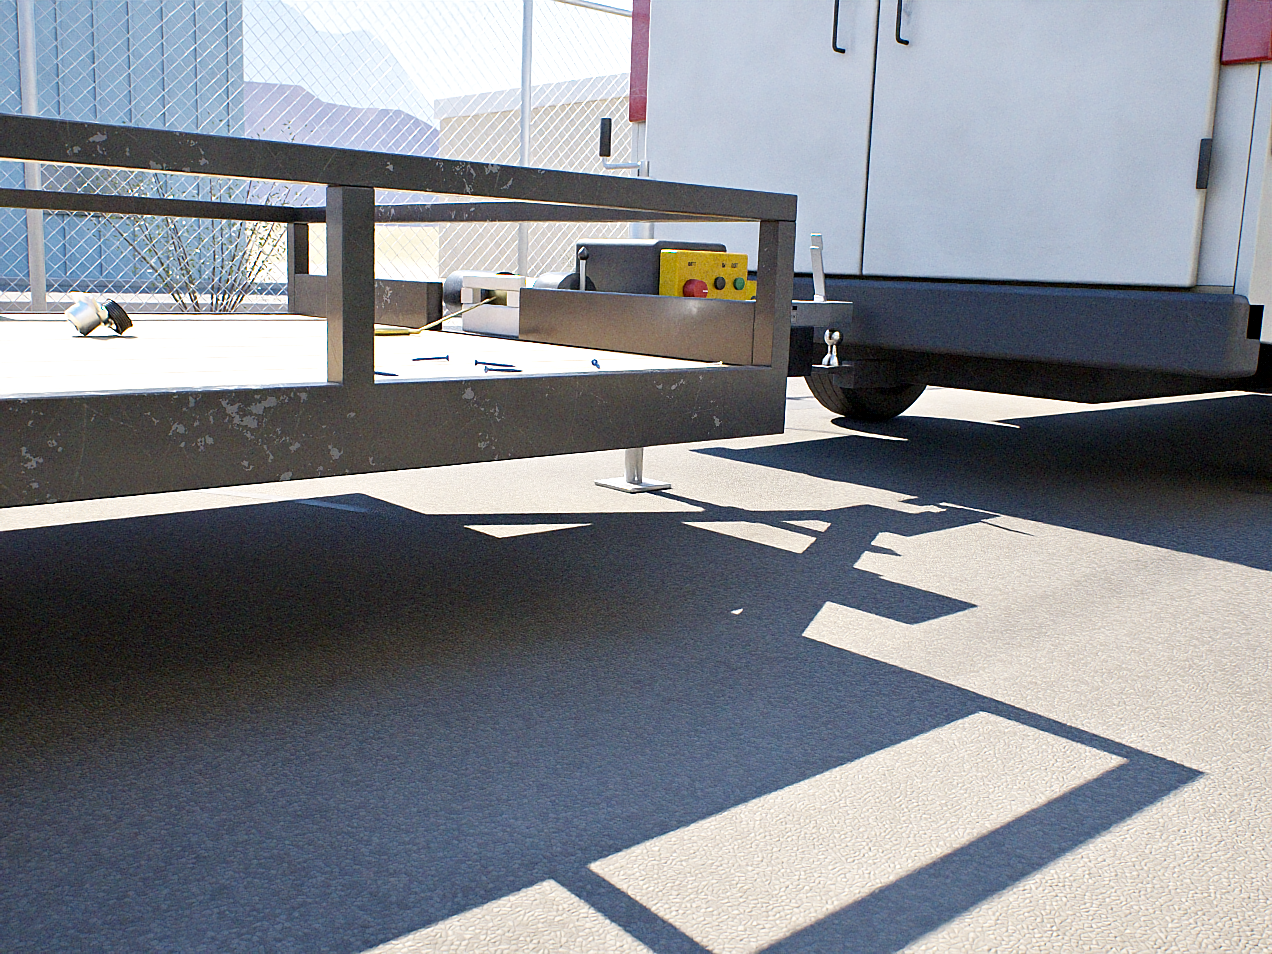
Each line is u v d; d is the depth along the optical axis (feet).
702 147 11.717
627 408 5.336
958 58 9.549
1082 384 9.486
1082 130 8.836
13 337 6.217
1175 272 8.418
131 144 3.776
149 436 3.948
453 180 4.572
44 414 3.722
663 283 7.591
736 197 5.597
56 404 3.741
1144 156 8.513
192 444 4.048
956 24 9.538
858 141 10.335
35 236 16.774
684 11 11.746
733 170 11.439
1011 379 9.946
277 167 4.103
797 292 10.893
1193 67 8.213
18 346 5.675
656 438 5.481
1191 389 10.522
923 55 9.785
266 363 5.266
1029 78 9.113
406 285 8.383
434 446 4.690
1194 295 8.290
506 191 4.740
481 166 4.646
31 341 6.000
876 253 10.292
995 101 9.340
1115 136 8.656
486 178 4.669
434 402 4.661
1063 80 8.914
